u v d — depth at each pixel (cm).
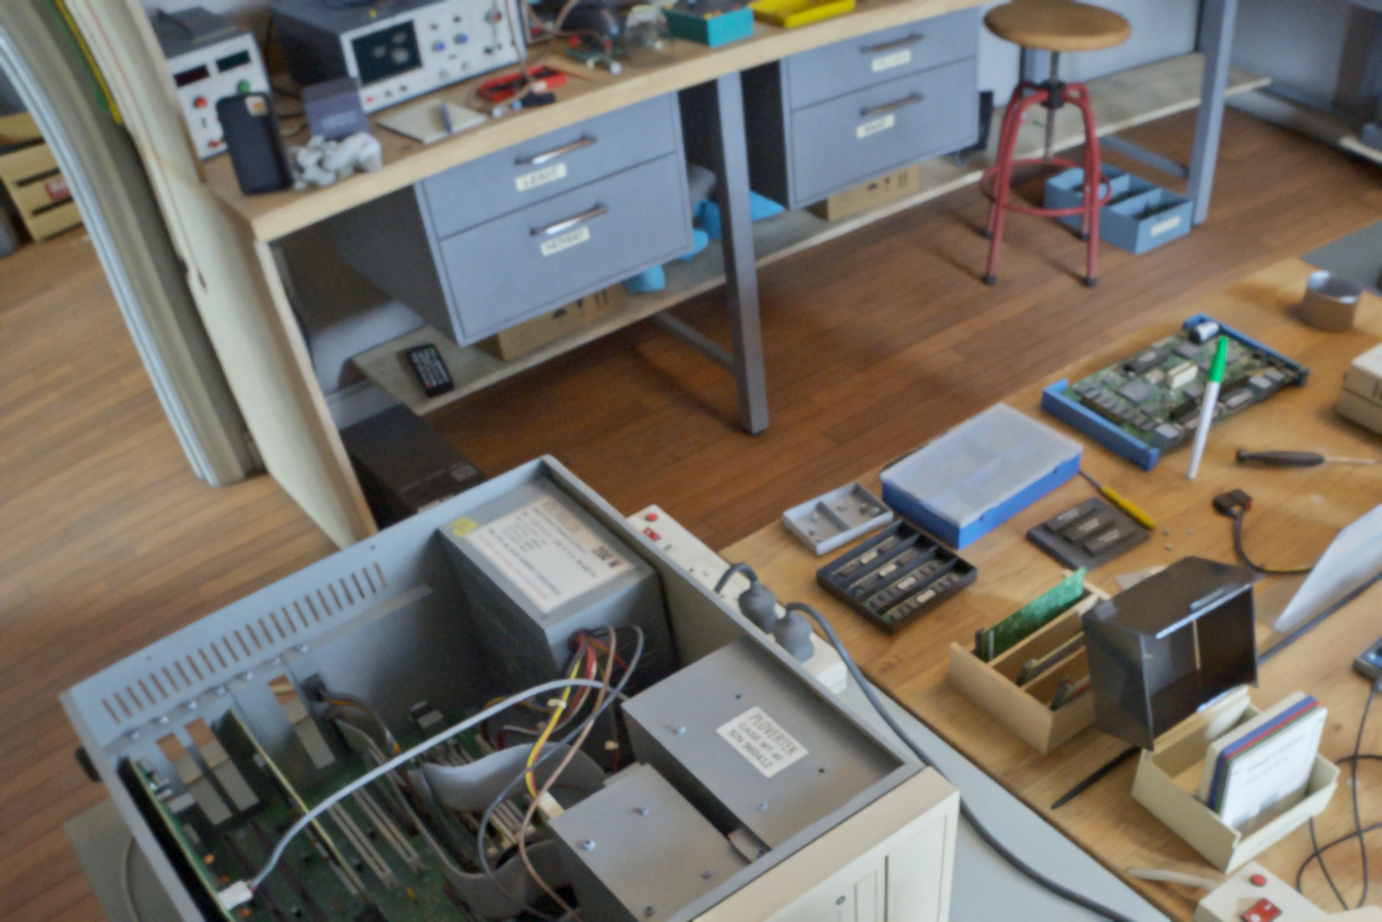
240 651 79.6
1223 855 86.6
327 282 234.4
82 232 338.4
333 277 234.5
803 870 62.5
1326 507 112.1
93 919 182.2
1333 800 91.4
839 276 287.2
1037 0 247.4
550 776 77.1
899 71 210.7
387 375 240.6
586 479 243.1
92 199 192.6
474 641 91.8
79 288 313.4
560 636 77.7
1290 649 101.1
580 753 74.0
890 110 211.4
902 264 289.5
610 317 250.0
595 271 200.5
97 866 87.2
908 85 214.2
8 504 250.5
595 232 195.7
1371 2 245.8
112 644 219.8
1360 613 103.4
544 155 177.6
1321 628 102.5
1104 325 269.9
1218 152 326.0
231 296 190.2
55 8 173.6
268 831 86.2
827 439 248.1
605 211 190.3
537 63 183.9
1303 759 87.0
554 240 192.0
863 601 106.4
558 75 178.7
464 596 88.1
